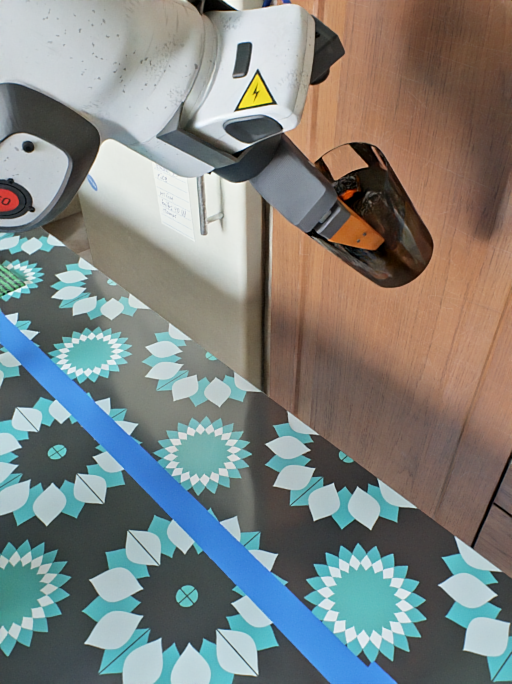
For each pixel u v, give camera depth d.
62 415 0.711
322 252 0.879
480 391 0.771
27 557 0.578
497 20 0.556
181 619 0.535
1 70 0.296
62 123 0.318
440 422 0.857
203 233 0.946
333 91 0.734
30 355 0.787
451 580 0.562
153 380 0.754
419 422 0.888
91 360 0.781
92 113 0.328
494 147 0.612
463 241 0.689
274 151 0.403
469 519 0.901
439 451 0.890
